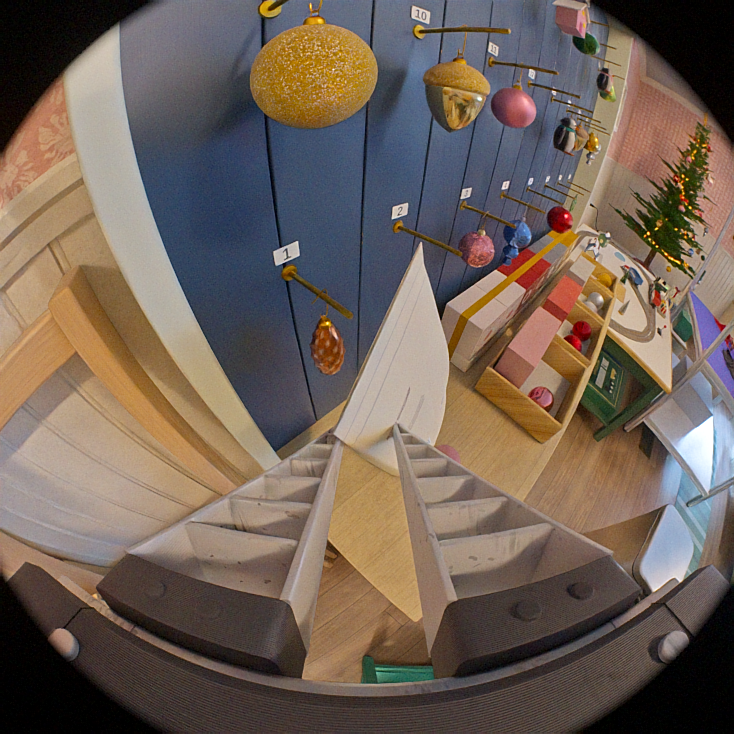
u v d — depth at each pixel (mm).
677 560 400
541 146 434
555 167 561
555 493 1174
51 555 192
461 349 576
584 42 163
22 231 73
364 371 121
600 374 1355
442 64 142
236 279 226
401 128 224
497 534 52
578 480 1206
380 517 425
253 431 231
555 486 1196
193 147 126
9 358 85
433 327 178
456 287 583
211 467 280
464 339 555
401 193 293
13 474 124
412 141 245
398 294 136
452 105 166
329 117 111
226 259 206
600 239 1549
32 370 106
